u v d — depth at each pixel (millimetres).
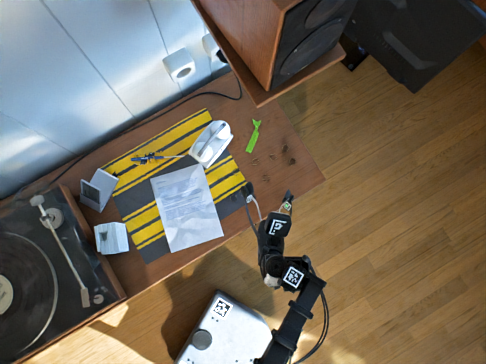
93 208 1130
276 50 526
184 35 939
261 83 658
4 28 635
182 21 883
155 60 968
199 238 1130
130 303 1705
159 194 1145
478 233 1757
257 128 1170
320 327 1698
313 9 468
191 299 1710
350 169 1792
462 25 1313
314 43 579
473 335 1698
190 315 1701
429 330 1699
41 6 635
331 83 1846
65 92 884
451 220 1764
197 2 690
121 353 1677
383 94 1841
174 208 1140
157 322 1696
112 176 1140
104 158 1160
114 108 1075
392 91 1843
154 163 1154
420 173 1792
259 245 963
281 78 634
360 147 1806
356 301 1714
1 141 921
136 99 1097
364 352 1685
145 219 1136
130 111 1145
